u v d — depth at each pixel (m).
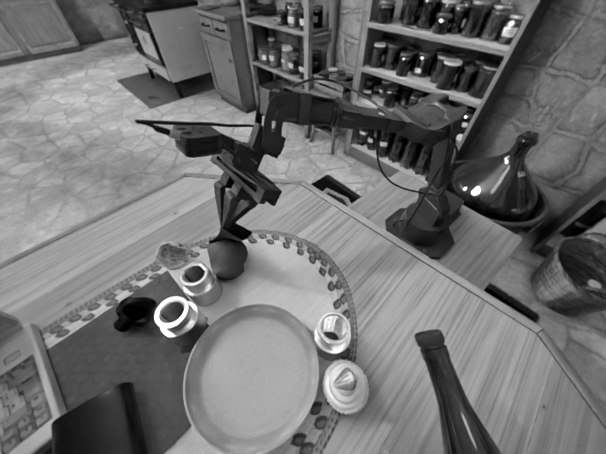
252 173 0.381
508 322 0.458
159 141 2.284
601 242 1.216
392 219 0.836
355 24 1.726
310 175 1.946
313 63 1.988
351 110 0.388
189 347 0.429
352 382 0.331
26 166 2.052
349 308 0.476
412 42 1.534
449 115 0.441
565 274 1.105
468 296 0.492
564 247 1.281
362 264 0.540
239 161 0.357
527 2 1.122
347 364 0.371
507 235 0.800
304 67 1.867
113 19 4.431
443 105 0.459
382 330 0.450
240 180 0.370
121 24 4.534
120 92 3.001
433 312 0.471
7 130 2.435
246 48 2.243
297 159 2.085
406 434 0.357
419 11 1.317
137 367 0.410
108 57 3.868
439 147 0.542
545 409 0.374
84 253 0.565
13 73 3.447
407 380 0.400
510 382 0.397
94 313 0.473
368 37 1.542
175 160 2.091
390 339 0.440
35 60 3.800
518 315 0.466
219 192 0.391
